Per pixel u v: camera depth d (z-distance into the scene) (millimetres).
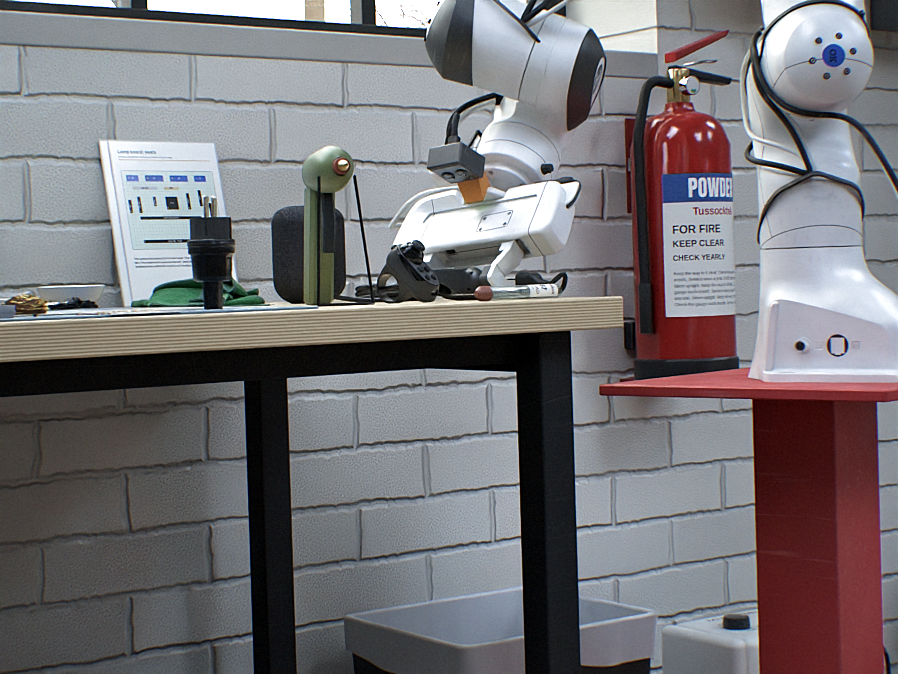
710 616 2712
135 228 2117
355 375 2336
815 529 1878
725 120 2729
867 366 1827
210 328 1425
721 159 2490
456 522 2432
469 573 2445
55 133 2092
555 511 1671
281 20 2513
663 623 2655
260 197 2253
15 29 2061
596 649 2129
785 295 1876
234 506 2231
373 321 1516
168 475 2178
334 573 2318
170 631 2180
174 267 2133
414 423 2391
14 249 2062
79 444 2110
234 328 1437
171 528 2180
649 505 2639
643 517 2632
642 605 2631
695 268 2473
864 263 1901
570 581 1682
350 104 2331
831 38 1793
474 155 1746
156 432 2168
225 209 2195
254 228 2248
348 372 1572
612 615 2254
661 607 2653
